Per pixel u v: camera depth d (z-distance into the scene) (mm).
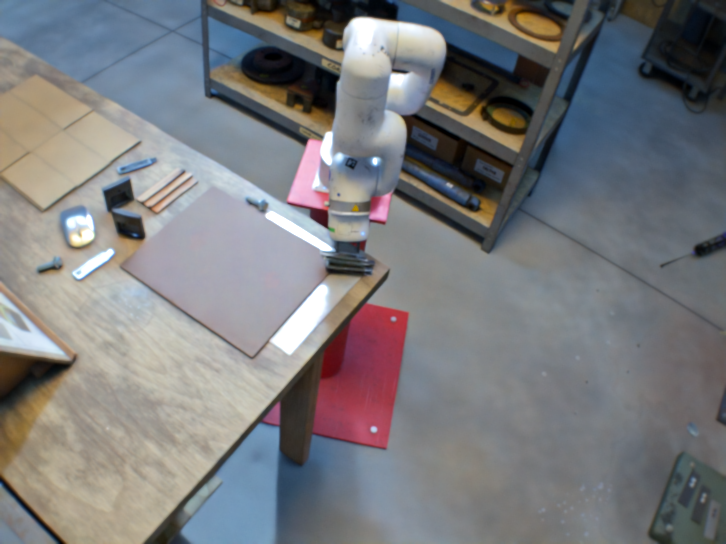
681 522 1746
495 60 3338
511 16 1834
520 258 2431
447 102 2179
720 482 1842
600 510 1810
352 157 1099
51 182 1243
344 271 1184
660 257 2534
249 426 980
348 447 1871
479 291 2304
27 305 1060
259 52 2813
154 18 3260
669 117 3247
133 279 1125
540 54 1766
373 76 937
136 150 1339
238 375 1031
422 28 1001
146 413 966
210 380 1018
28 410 937
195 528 1657
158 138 1370
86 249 1155
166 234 1194
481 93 2243
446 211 2419
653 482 1882
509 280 2354
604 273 2435
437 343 2142
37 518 1597
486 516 1773
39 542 809
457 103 2182
